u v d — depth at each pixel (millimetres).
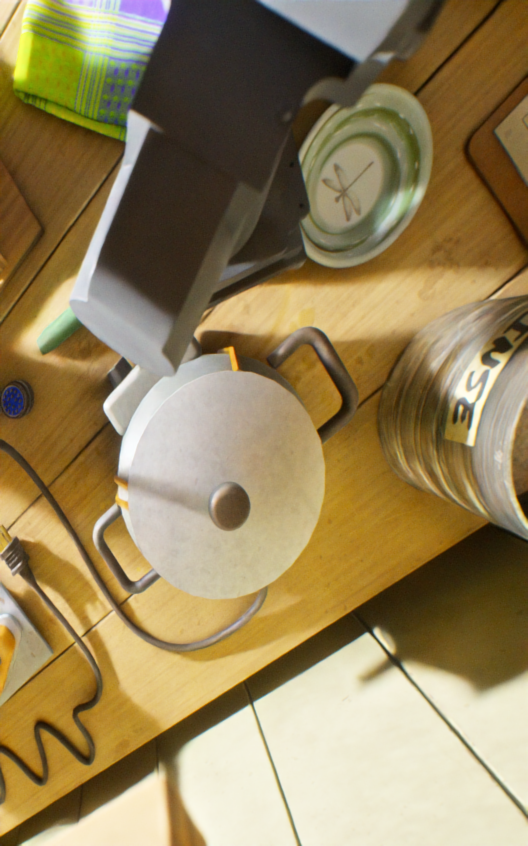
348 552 385
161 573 315
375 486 366
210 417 276
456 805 269
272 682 454
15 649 477
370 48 99
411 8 97
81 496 439
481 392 249
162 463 291
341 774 336
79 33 334
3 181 367
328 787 336
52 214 379
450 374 278
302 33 120
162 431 288
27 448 441
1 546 456
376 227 313
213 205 131
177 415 283
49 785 549
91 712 503
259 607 406
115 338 184
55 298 397
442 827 267
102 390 406
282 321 354
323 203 320
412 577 410
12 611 476
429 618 368
